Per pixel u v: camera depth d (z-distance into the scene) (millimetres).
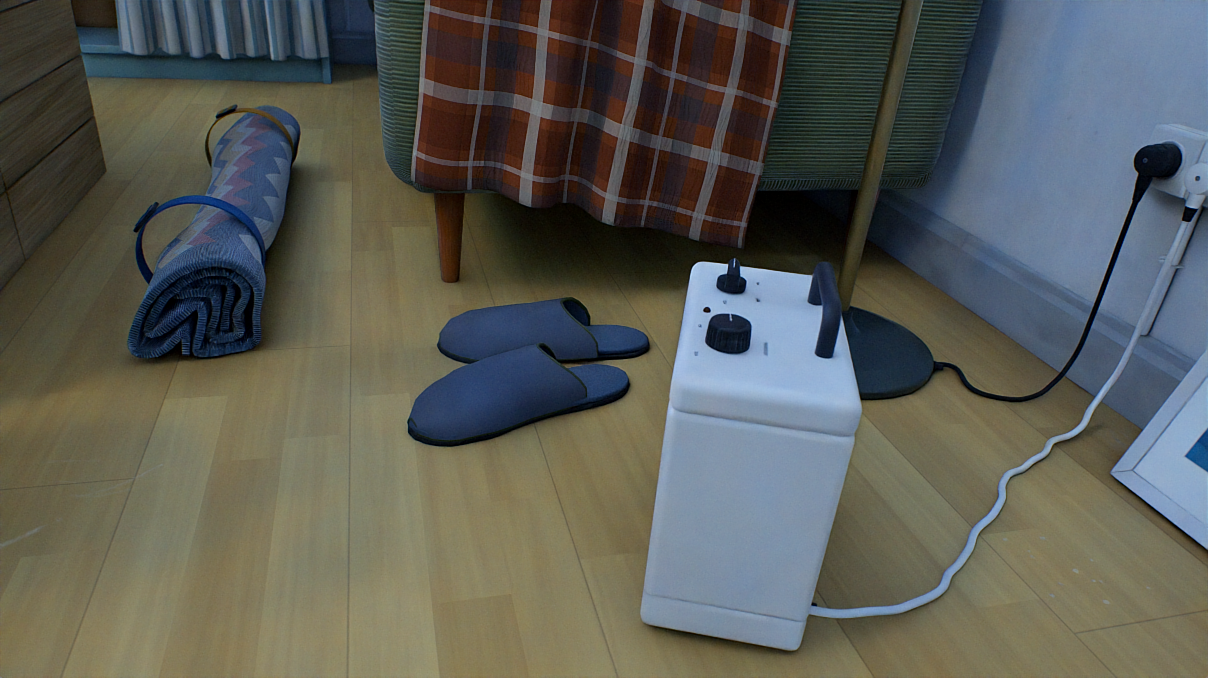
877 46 1113
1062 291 1091
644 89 1019
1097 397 960
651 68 1015
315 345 1016
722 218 1147
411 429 861
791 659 639
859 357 1036
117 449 807
